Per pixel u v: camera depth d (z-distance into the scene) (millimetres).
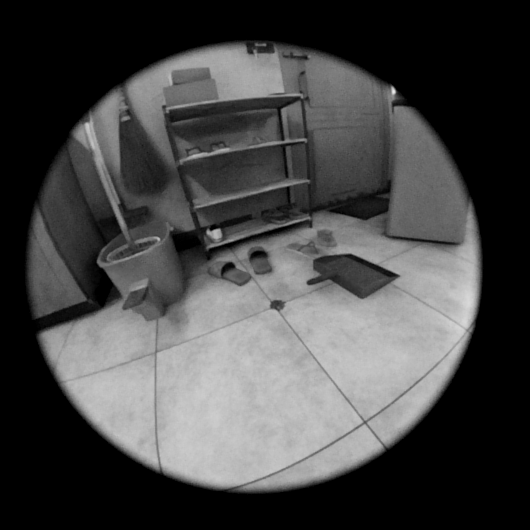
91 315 797
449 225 760
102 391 473
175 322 682
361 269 760
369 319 551
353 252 891
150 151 964
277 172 1285
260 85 1023
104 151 905
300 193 1404
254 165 1215
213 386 459
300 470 287
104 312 802
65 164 786
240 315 660
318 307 631
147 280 669
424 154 691
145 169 984
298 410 382
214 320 660
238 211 1303
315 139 1279
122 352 592
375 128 1393
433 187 732
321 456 301
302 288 729
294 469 290
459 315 481
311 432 342
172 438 363
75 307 783
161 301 747
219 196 1081
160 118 936
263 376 463
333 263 832
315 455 305
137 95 846
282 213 1130
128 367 538
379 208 1330
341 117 1268
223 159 1138
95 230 989
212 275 912
